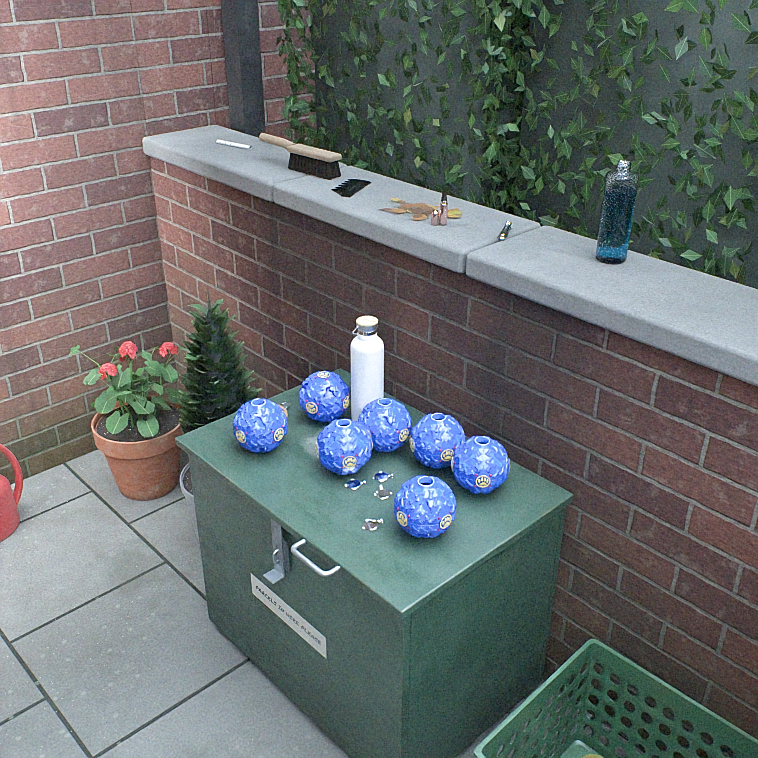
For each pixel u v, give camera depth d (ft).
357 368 6.101
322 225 6.914
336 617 5.443
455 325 6.142
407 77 7.114
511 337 5.773
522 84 6.426
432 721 5.551
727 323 4.763
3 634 7.093
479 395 6.198
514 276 5.465
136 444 8.177
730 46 5.415
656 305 4.973
